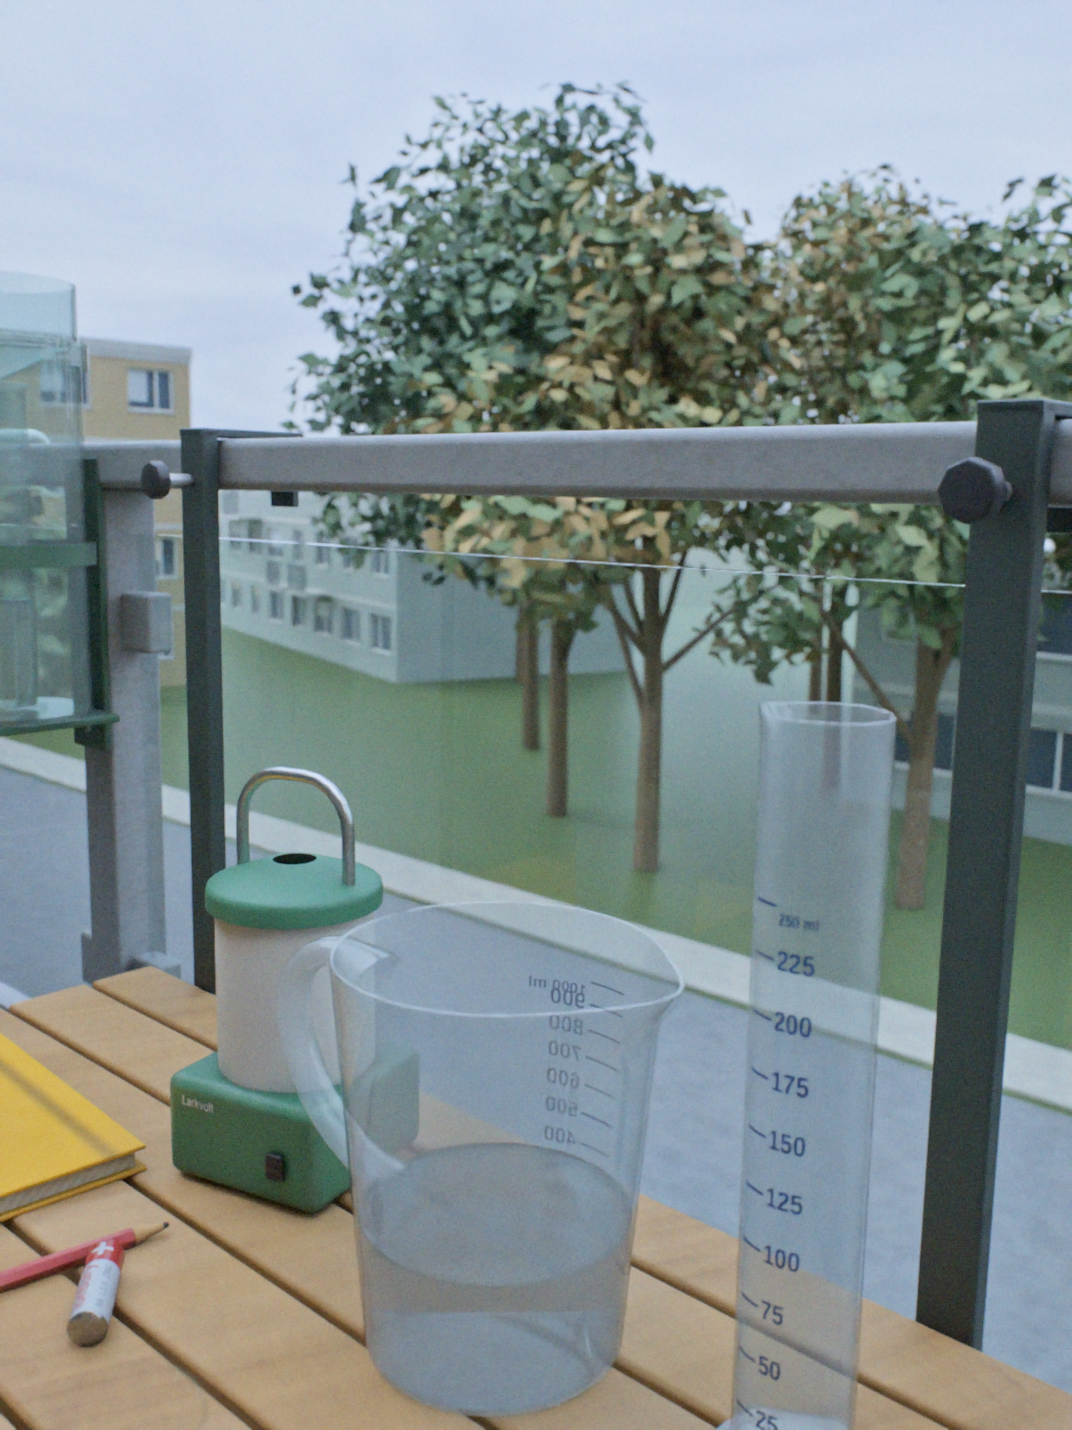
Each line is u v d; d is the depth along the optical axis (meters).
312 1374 0.480
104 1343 0.495
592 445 0.601
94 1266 0.519
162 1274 0.539
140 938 0.965
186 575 0.811
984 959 0.484
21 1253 0.552
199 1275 0.539
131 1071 0.725
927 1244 0.512
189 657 0.818
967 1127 0.495
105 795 0.942
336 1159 0.586
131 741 0.940
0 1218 0.575
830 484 0.522
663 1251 0.561
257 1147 0.587
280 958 0.580
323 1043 0.591
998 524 0.463
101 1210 0.586
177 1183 0.609
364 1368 0.484
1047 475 0.457
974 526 0.469
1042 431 0.451
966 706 0.478
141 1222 0.577
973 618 0.473
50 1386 0.471
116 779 0.936
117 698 0.928
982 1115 0.490
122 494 0.912
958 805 0.484
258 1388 0.472
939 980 0.497
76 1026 0.783
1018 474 0.456
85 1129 0.632
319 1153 0.576
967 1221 0.499
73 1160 0.603
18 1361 0.484
